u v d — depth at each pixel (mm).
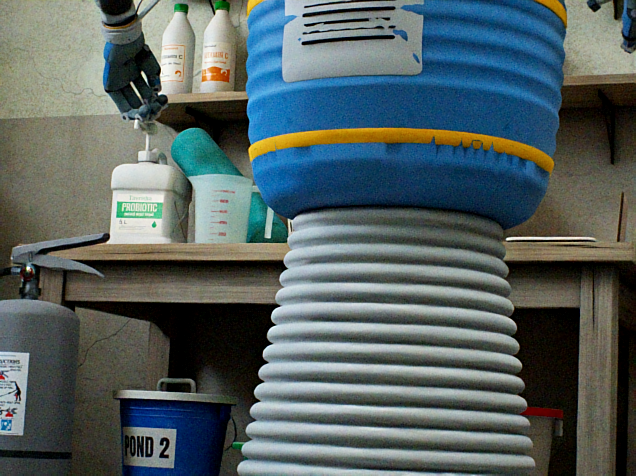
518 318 3299
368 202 2060
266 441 2060
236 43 3548
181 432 3087
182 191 3333
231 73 3520
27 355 2765
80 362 3701
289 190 2102
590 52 3334
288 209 2163
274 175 2115
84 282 3083
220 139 3652
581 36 3347
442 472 1957
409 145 2004
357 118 2023
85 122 3806
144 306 3470
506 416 2039
